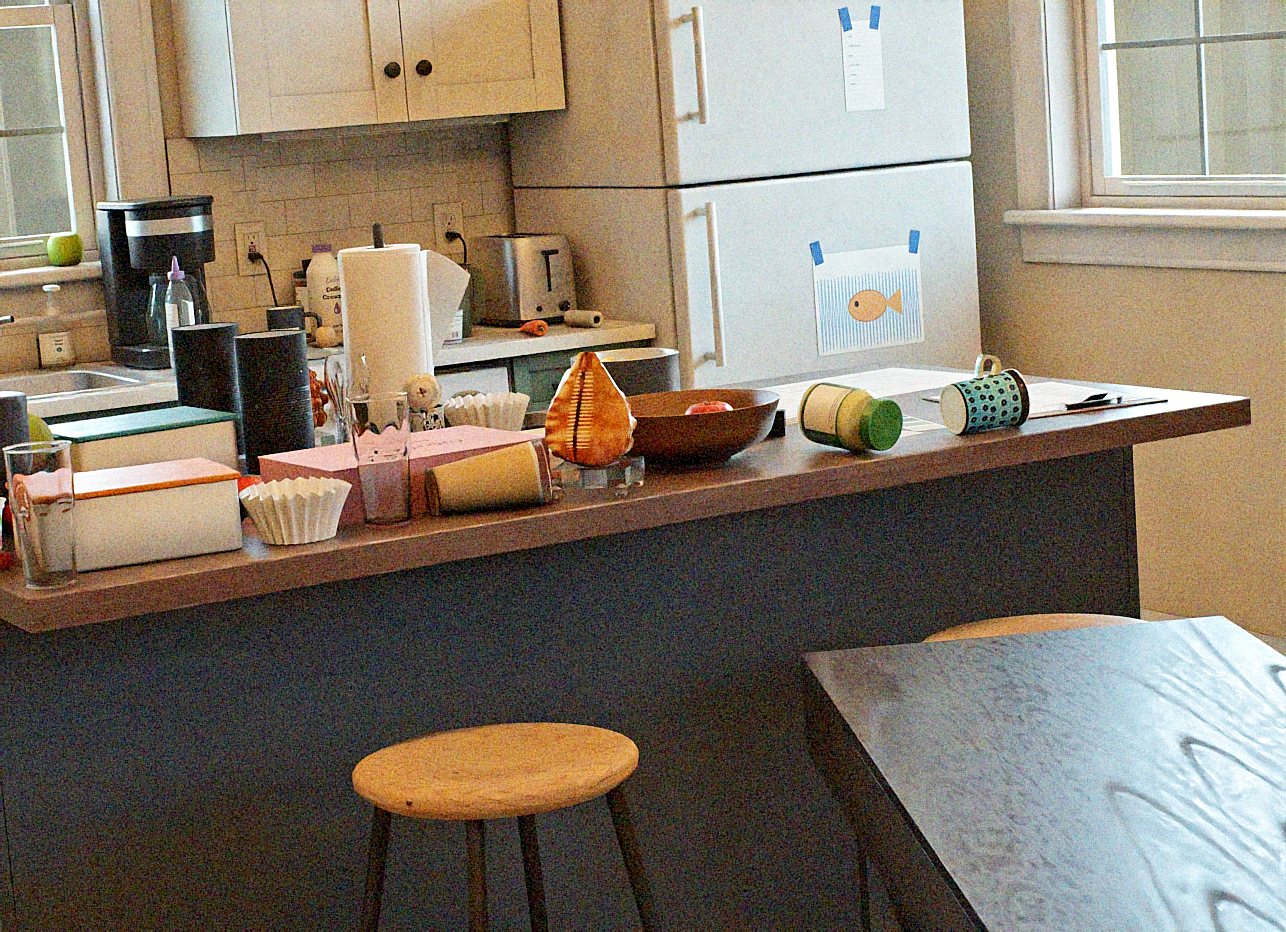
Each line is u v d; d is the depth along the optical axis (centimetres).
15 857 317.6
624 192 557.9
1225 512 546.4
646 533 358.2
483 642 347.1
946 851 224.2
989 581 388.6
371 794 297.7
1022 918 205.6
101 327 557.9
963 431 359.4
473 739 315.5
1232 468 542.7
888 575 379.2
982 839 226.9
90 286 555.1
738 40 542.9
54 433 359.5
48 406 488.1
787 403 406.3
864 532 376.4
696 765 365.6
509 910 352.7
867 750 258.7
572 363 397.7
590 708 356.2
